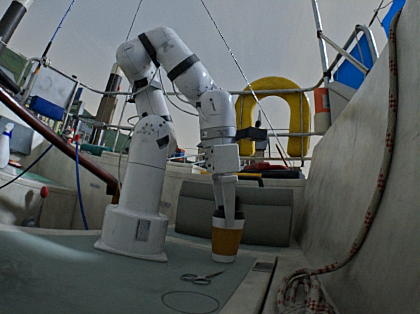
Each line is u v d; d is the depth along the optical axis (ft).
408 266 0.282
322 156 2.002
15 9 13.194
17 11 13.301
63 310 0.355
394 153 0.623
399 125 0.637
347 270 0.594
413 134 0.514
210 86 1.875
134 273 0.800
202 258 1.224
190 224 1.979
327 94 3.509
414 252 0.290
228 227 1.234
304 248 1.422
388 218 0.499
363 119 1.072
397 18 0.802
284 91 4.820
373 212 0.596
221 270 1.017
